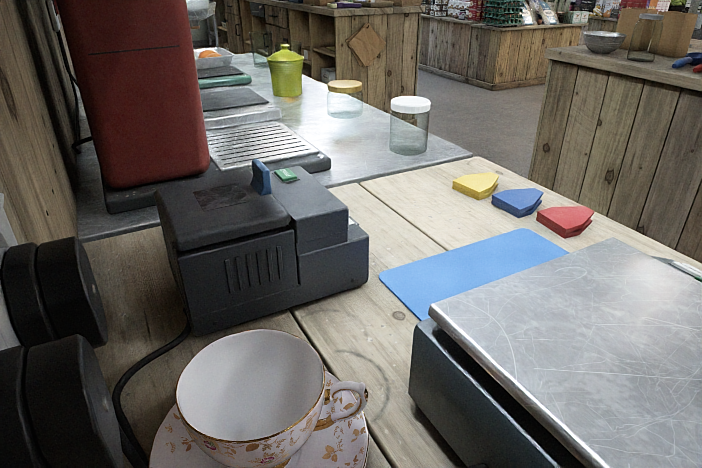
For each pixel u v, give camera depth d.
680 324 0.279
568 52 1.754
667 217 1.592
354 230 0.456
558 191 1.986
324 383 0.272
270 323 0.433
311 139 0.880
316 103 1.105
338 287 0.458
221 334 0.420
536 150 2.041
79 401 0.136
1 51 0.366
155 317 0.440
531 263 0.510
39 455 0.132
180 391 0.273
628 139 1.654
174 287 0.481
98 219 0.611
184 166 0.650
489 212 0.622
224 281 0.395
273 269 0.413
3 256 0.194
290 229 0.405
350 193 0.674
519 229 0.575
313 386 0.302
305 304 0.457
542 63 5.186
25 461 0.127
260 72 1.429
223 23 5.952
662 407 0.226
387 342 0.410
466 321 0.284
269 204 0.407
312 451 0.310
